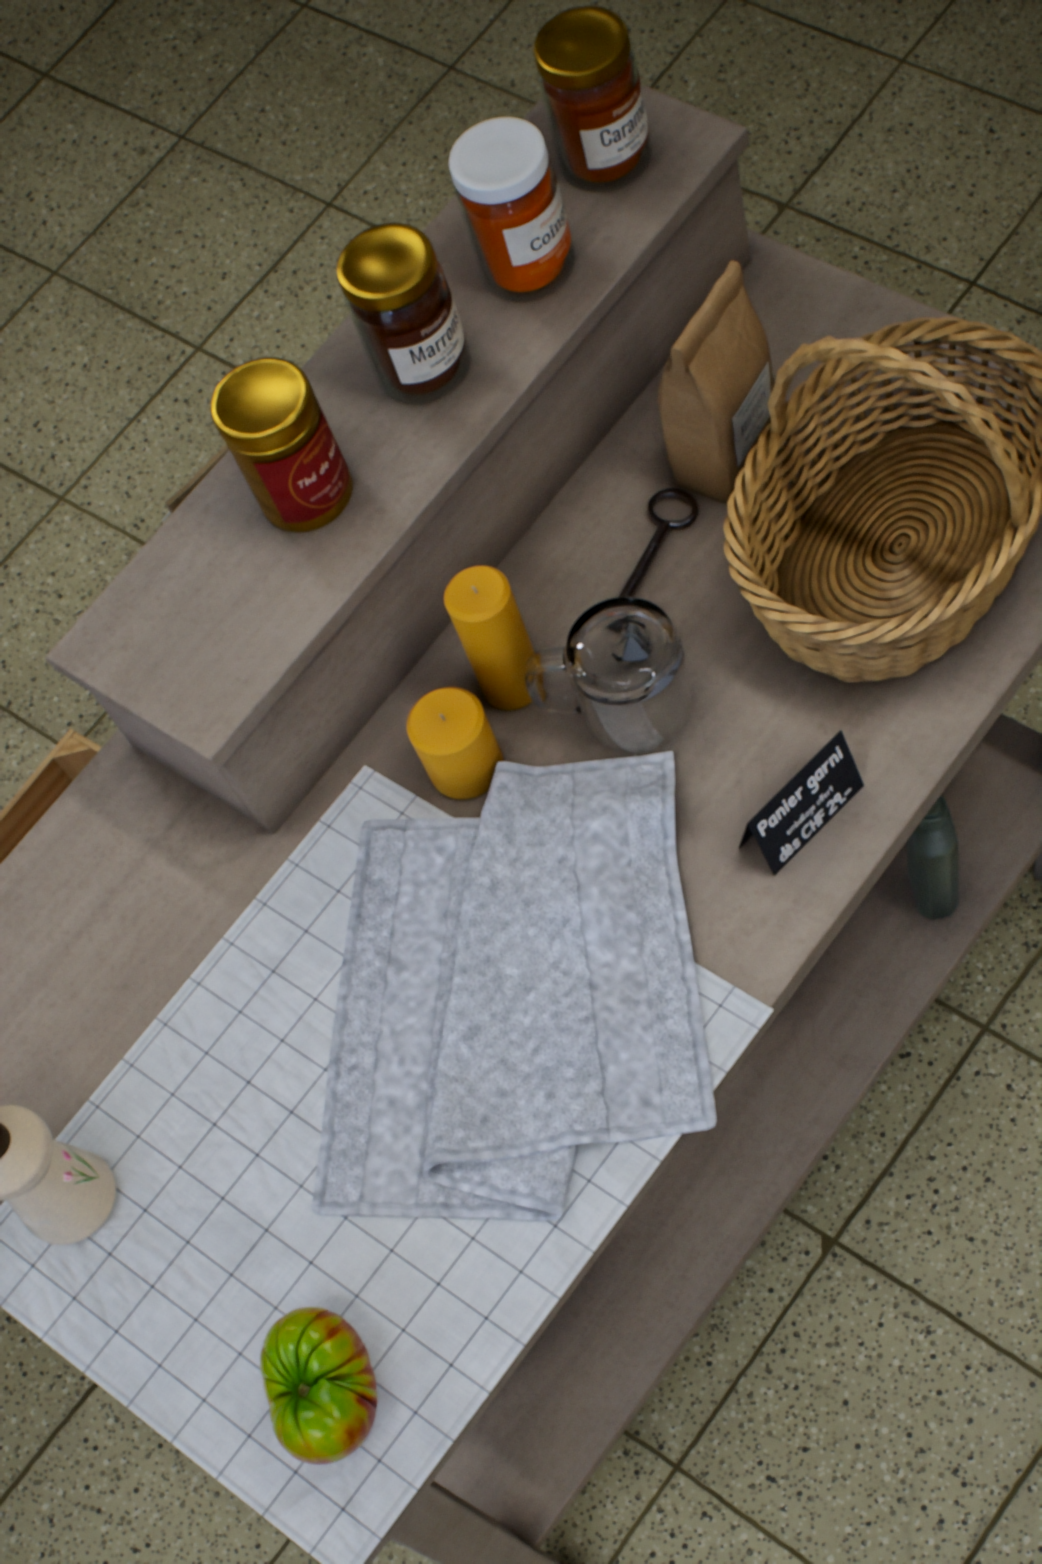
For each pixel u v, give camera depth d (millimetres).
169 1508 2129
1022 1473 1988
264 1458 1343
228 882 1527
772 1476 2030
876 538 1537
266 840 1536
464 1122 1392
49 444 2751
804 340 1633
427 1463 1322
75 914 1540
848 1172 2142
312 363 1532
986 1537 1970
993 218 2614
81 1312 1408
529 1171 1376
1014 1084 2147
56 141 2985
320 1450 1274
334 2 2997
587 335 1529
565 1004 1419
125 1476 2151
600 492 1610
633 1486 2051
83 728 2552
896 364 1330
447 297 1432
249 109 2939
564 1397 1855
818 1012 1961
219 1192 1426
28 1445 2185
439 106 2873
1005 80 2703
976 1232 2091
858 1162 2144
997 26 2744
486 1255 1372
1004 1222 2090
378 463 1482
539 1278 1358
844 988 1966
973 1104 2147
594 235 1532
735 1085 1946
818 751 1481
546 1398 1858
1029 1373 2025
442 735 1457
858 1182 2135
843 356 1354
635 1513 2040
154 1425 1366
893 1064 2180
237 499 1493
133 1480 2148
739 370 1487
